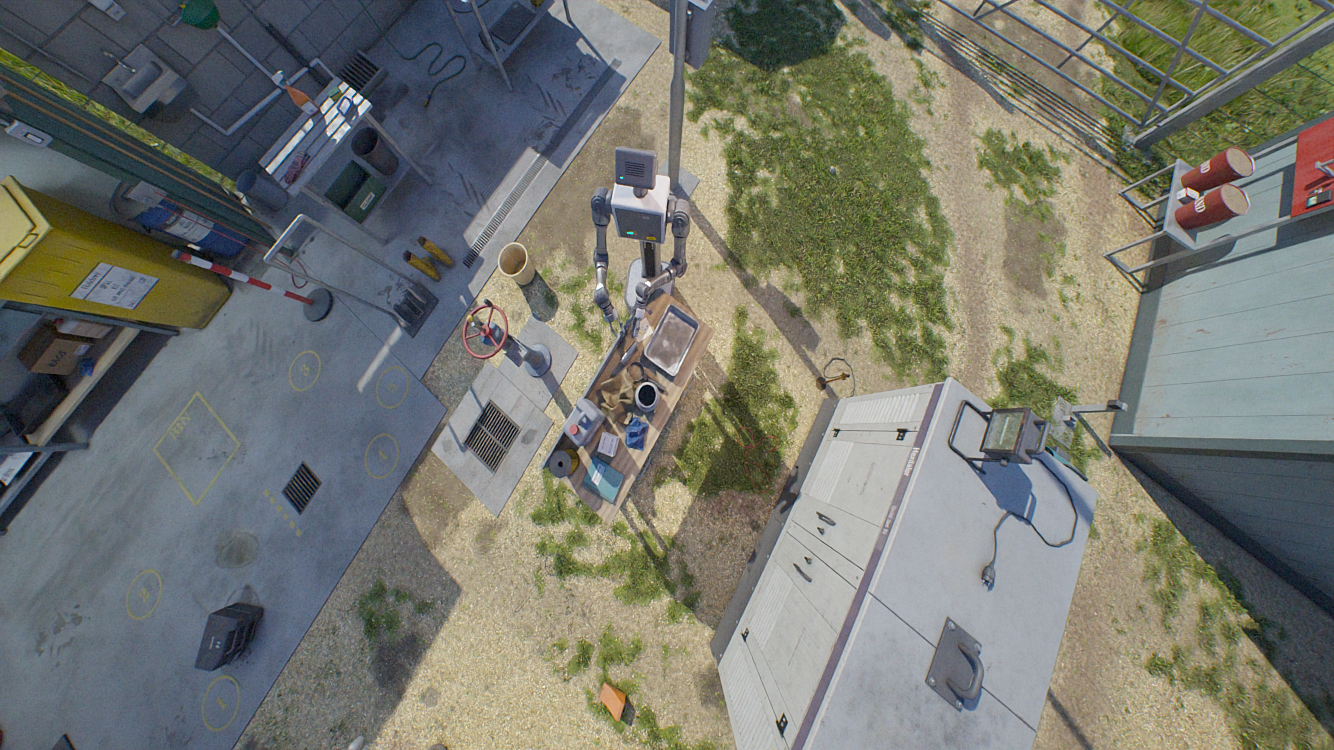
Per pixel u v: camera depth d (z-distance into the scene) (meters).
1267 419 1.881
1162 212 2.996
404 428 2.575
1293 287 2.020
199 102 2.542
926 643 1.194
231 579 2.336
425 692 2.211
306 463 2.512
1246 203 2.288
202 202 2.326
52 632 2.244
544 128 3.149
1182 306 2.531
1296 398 1.816
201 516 2.422
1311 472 1.752
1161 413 2.355
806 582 1.651
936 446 1.341
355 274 2.839
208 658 2.089
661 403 1.781
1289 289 2.032
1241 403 2.008
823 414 2.484
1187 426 2.194
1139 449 2.406
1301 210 2.025
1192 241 2.507
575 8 3.477
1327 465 1.678
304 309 2.728
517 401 2.627
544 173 3.045
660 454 2.557
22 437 2.388
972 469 1.322
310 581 2.342
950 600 1.223
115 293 2.187
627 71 3.296
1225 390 2.101
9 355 2.263
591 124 3.159
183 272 2.473
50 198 2.027
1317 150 2.078
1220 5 3.610
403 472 2.507
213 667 2.079
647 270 2.451
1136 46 3.373
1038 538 1.268
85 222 2.095
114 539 2.380
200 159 2.687
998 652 1.186
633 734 2.178
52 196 2.141
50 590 2.300
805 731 1.187
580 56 3.336
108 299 2.171
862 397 2.062
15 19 1.786
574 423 1.542
